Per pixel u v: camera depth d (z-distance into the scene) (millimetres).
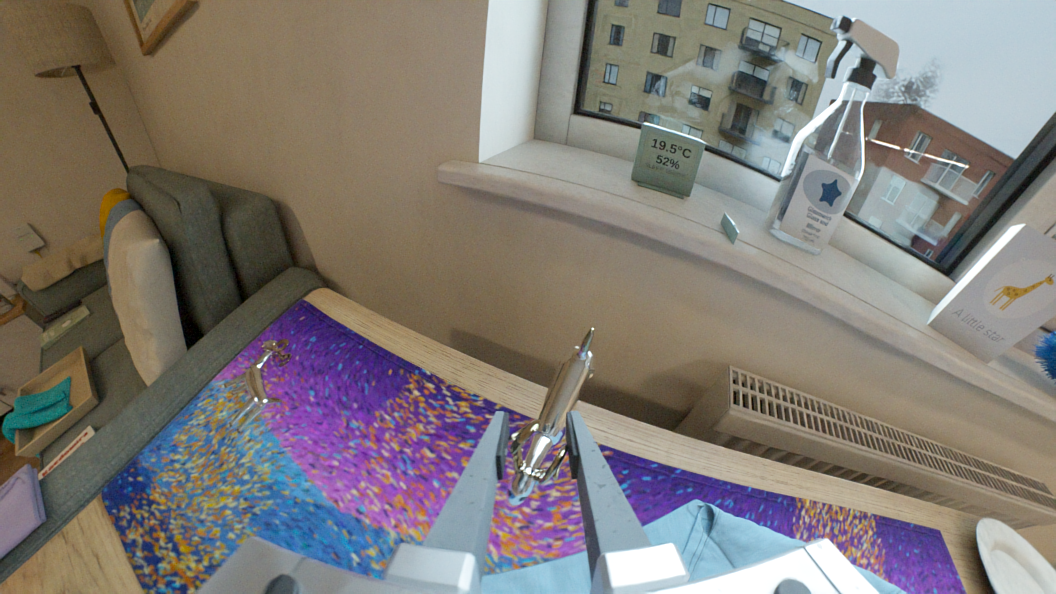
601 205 299
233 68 397
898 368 242
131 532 106
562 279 414
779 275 251
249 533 143
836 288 243
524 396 281
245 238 486
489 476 86
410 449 229
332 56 323
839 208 247
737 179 379
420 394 269
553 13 335
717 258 275
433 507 196
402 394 266
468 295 503
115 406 377
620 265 367
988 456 202
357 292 648
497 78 315
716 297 334
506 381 291
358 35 292
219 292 472
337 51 316
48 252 609
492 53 282
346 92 357
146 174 527
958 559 109
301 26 301
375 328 322
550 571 165
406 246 496
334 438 223
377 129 380
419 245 482
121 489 120
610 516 66
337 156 439
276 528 153
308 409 237
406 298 579
